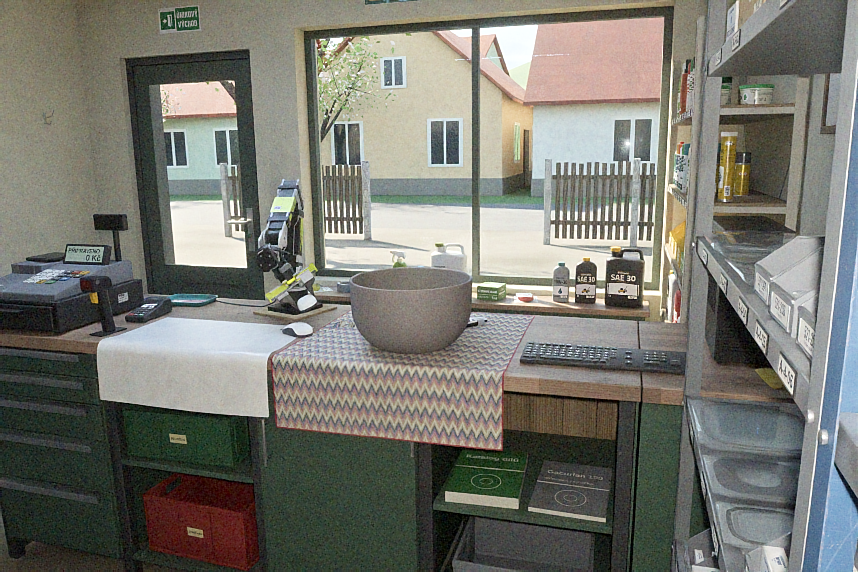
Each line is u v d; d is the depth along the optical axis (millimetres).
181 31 4072
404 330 1801
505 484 1933
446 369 1750
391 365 1792
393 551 1944
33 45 3956
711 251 1216
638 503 1722
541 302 3594
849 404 481
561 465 2085
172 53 4123
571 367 1759
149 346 2008
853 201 440
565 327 2149
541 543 2173
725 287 987
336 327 2182
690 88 2580
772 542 833
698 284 1442
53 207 4160
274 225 2207
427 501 1904
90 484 2239
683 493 1543
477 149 3838
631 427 1693
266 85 3988
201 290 4497
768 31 808
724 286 997
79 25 4274
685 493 1541
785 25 767
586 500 1875
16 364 2227
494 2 3525
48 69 4070
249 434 2216
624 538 1758
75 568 2427
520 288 3814
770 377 1633
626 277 3415
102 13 4209
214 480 2509
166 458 2173
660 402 1605
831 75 1848
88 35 4270
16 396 2257
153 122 4348
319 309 2404
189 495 2473
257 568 2194
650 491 1707
